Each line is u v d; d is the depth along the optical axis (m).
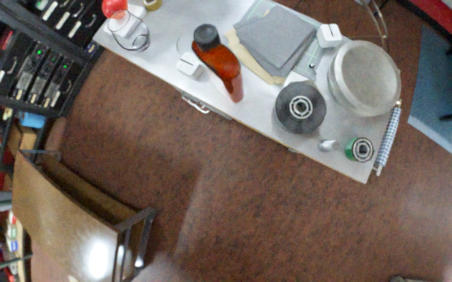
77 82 1.208
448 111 1.357
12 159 0.986
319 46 0.438
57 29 0.844
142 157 1.202
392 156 1.263
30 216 0.644
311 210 1.172
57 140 1.182
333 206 1.180
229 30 0.436
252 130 1.271
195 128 1.260
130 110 1.267
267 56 0.405
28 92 0.789
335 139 0.396
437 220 1.150
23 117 0.915
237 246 1.105
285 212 1.166
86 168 1.156
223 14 0.452
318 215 1.165
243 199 1.176
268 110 0.404
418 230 1.136
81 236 0.670
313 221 1.156
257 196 1.183
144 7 0.454
